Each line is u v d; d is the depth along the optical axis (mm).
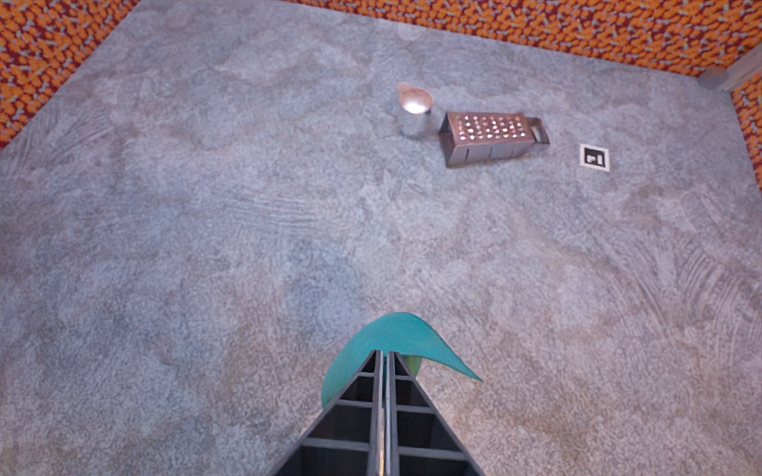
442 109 728
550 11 738
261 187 630
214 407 472
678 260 588
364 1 824
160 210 604
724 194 651
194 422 463
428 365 503
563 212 624
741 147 703
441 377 496
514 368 504
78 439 451
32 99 680
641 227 614
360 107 724
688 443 468
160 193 619
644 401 489
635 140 704
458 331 526
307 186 634
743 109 730
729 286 569
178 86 737
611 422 477
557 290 559
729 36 696
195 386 483
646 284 567
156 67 760
